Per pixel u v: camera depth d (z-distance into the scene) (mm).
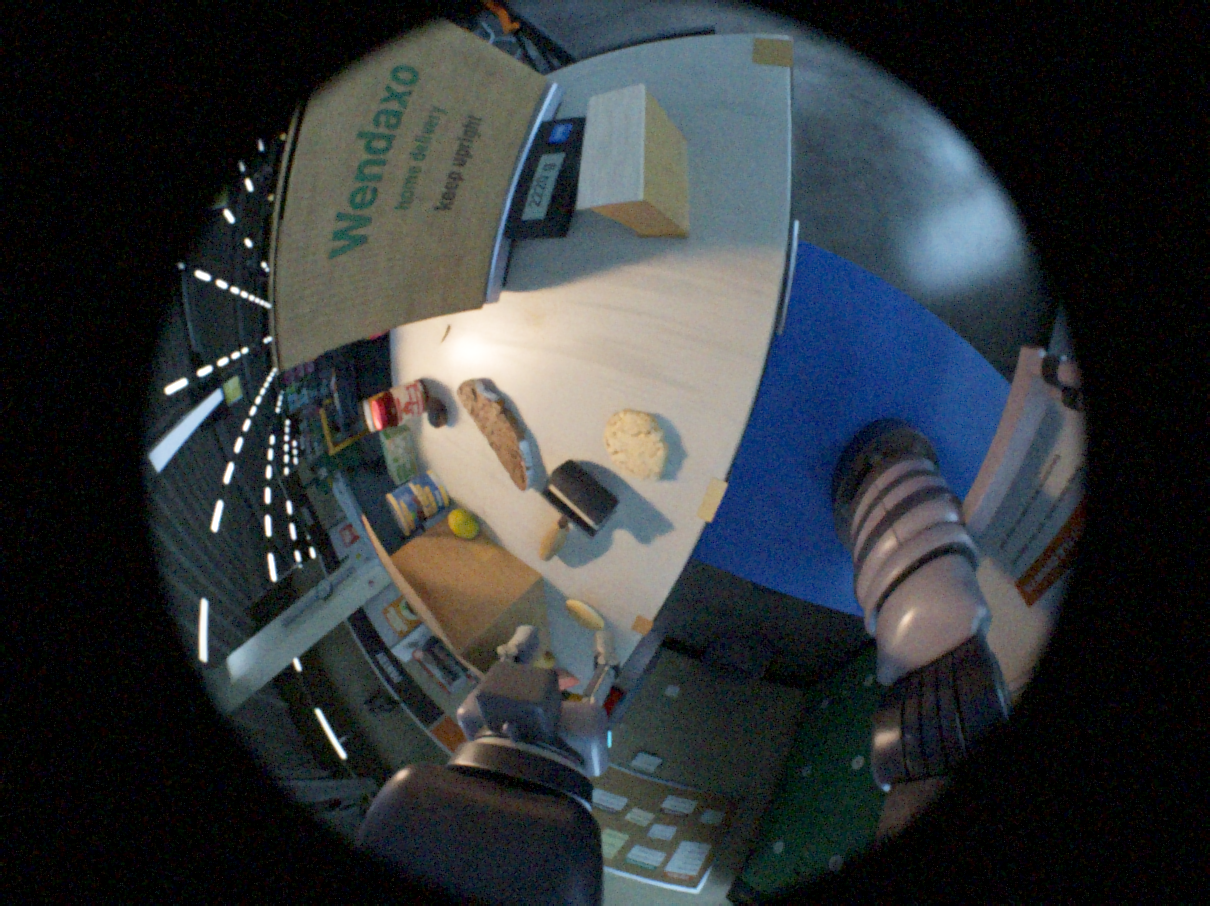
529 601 485
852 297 219
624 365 265
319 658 2471
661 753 990
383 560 375
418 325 415
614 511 321
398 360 508
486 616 397
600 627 464
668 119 91
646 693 1419
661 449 271
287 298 66
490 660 414
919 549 112
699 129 110
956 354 135
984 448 129
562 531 358
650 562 351
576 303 260
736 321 200
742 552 451
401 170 81
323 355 552
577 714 71
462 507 564
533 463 381
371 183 69
